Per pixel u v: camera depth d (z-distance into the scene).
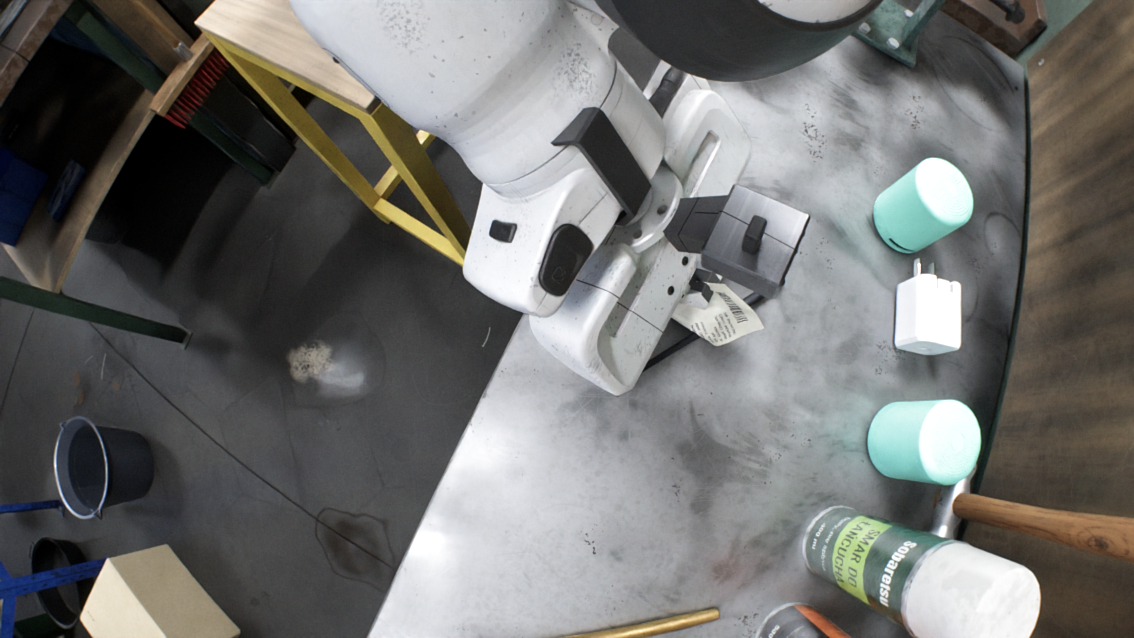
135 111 0.860
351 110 0.499
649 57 1.429
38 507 0.997
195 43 0.806
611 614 0.337
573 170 0.196
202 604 1.026
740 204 0.222
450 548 0.349
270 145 1.258
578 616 0.337
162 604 0.904
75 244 0.791
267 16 0.498
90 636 1.011
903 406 0.336
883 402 0.370
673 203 0.251
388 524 1.142
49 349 1.238
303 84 0.508
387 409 1.205
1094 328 0.262
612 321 0.268
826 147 0.420
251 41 0.489
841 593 0.336
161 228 1.328
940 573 0.194
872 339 0.381
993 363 0.375
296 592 1.095
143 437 1.173
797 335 0.382
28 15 0.468
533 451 0.365
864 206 0.407
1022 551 0.252
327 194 1.337
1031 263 0.365
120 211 1.268
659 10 0.096
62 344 1.242
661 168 0.269
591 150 0.178
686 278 0.298
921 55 0.451
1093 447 0.227
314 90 0.506
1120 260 0.248
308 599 1.092
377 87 0.160
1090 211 0.293
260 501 1.148
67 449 0.977
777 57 0.106
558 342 0.259
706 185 0.286
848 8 0.090
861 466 0.359
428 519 0.354
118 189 1.371
